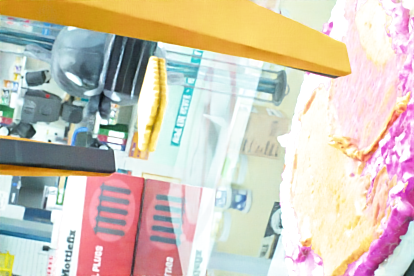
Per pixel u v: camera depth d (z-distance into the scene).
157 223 0.561
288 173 0.228
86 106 1.286
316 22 0.290
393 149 0.160
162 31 0.103
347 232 0.175
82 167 0.175
